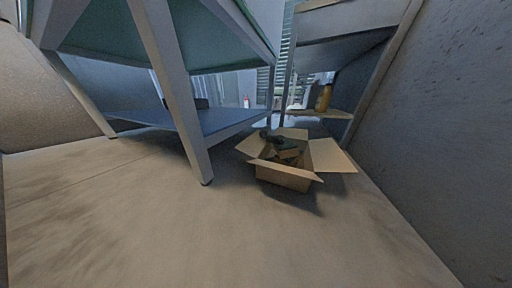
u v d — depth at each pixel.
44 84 0.679
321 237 0.260
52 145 0.738
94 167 0.516
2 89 0.586
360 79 0.679
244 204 0.340
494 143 0.191
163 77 0.226
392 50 0.440
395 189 0.340
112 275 0.204
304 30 0.520
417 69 0.348
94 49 0.680
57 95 0.722
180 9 0.367
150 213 0.313
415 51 0.366
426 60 0.327
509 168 0.174
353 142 0.617
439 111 0.274
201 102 1.005
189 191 0.386
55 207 0.330
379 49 0.555
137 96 1.079
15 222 0.290
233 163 0.549
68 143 0.780
